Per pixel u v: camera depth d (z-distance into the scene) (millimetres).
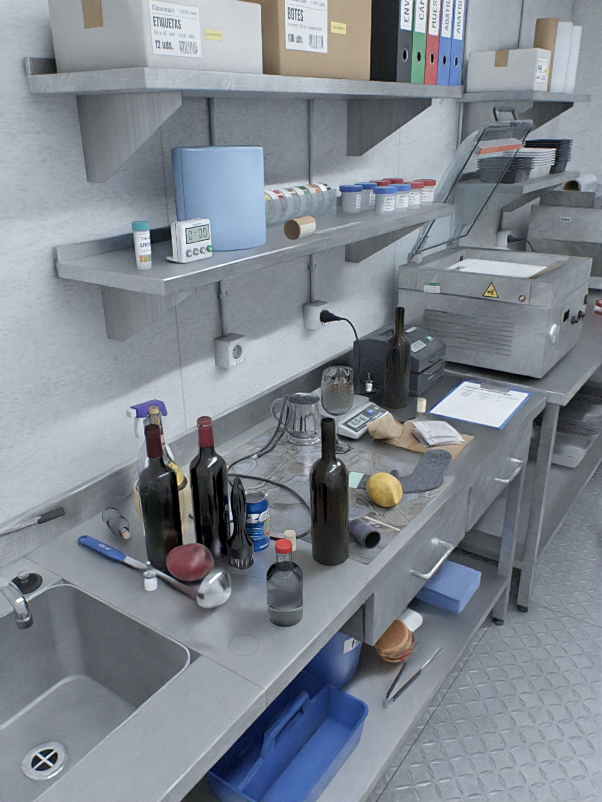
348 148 2128
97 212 1421
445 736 2058
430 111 2538
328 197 1879
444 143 2693
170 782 923
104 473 1554
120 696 1338
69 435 1487
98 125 1314
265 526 1385
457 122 2749
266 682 1084
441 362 2237
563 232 3404
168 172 1556
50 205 1328
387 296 2576
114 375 1555
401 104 1985
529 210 3736
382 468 1731
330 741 1780
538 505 2378
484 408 2068
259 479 1680
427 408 2085
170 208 1585
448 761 1978
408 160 2480
